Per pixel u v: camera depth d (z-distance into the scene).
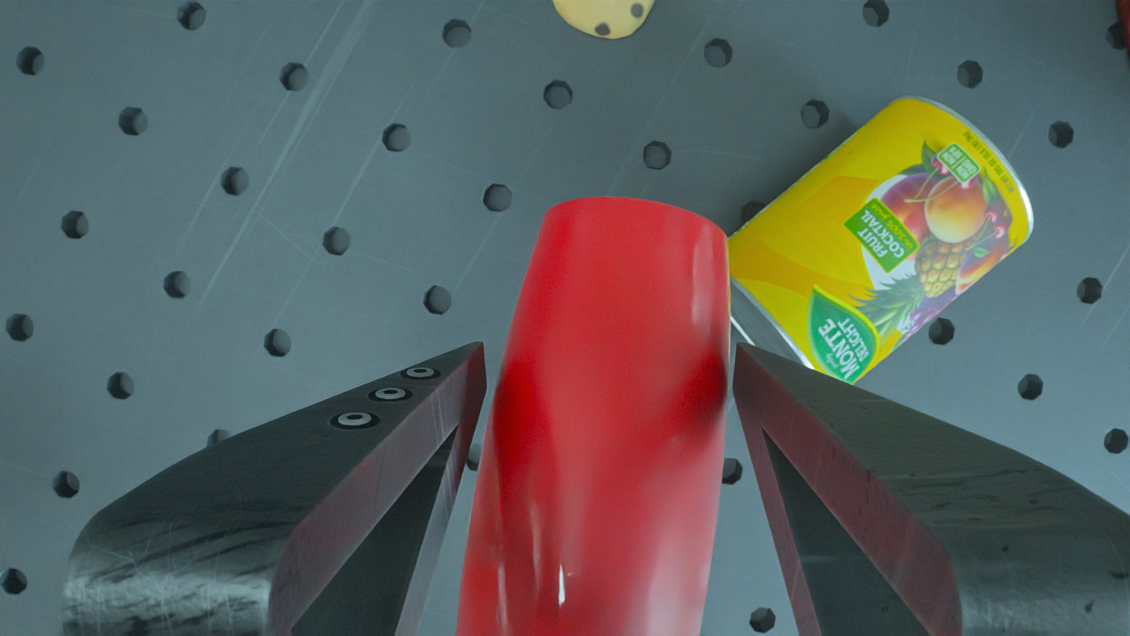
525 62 0.357
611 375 0.131
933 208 0.292
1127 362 0.377
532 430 0.132
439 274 0.363
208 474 0.086
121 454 0.364
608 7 0.342
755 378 0.131
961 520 0.075
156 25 0.350
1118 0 0.360
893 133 0.306
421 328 0.364
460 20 0.356
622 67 0.359
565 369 0.133
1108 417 0.379
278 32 0.352
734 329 0.369
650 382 0.131
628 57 0.358
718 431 0.139
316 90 0.355
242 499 0.081
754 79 0.361
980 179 0.292
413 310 0.363
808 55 0.361
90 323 0.359
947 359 0.374
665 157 0.374
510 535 0.129
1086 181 0.370
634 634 0.124
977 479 0.083
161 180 0.355
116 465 0.364
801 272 0.296
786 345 0.306
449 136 0.358
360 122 0.356
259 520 0.076
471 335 0.365
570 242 0.141
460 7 0.354
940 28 0.362
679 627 0.129
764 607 0.380
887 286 0.294
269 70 0.353
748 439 0.137
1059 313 0.374
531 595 0.125
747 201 0.365
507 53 0.356
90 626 0.073
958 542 0.071
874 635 0.104
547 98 0.370
